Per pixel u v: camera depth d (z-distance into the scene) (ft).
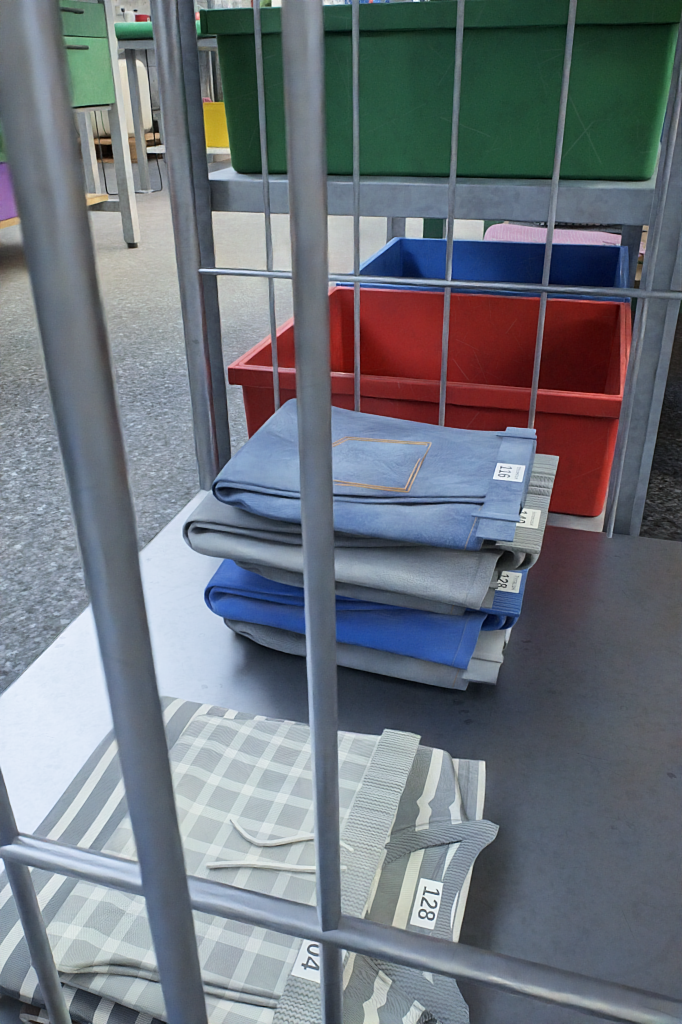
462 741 1.995
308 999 1.289
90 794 1.744
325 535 0.486
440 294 4.203
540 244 5.338
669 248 2.480
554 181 2.386
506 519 1.956
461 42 2.296
